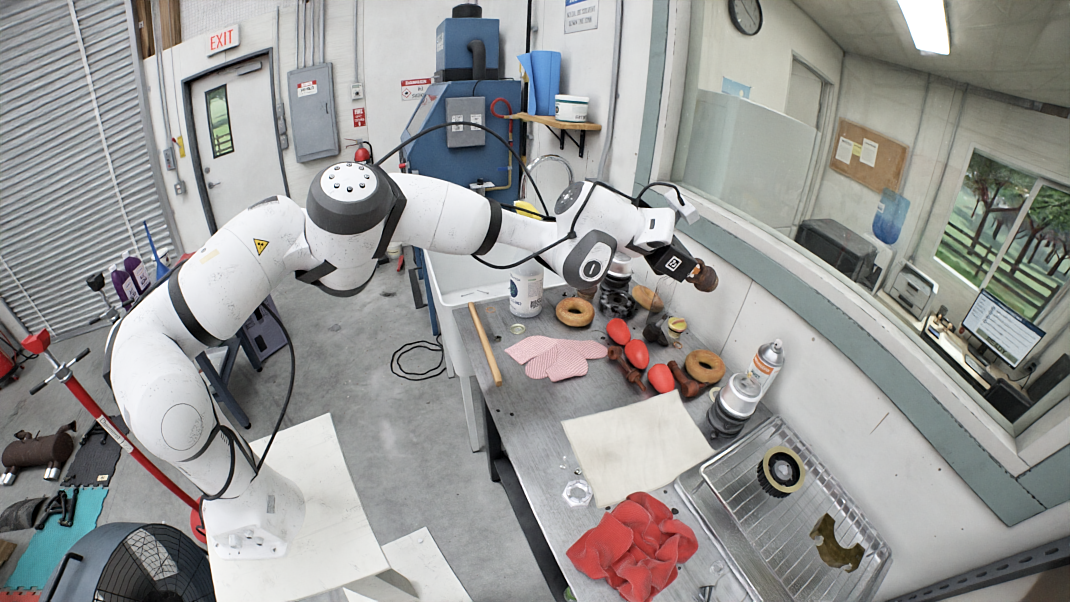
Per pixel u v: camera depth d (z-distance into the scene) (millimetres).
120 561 327
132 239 1731
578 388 721
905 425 326
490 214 526
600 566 406
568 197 552
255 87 1864
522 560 1113
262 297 345
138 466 965
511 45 1575
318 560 364
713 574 380
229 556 307
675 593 367
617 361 790
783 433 579
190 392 202
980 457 171
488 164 1698
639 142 914
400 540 1125
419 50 2235
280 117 2042
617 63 888
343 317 2290
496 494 1355
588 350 804
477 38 1542
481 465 1471
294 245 370
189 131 1669
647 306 909
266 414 1538
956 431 220
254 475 339
